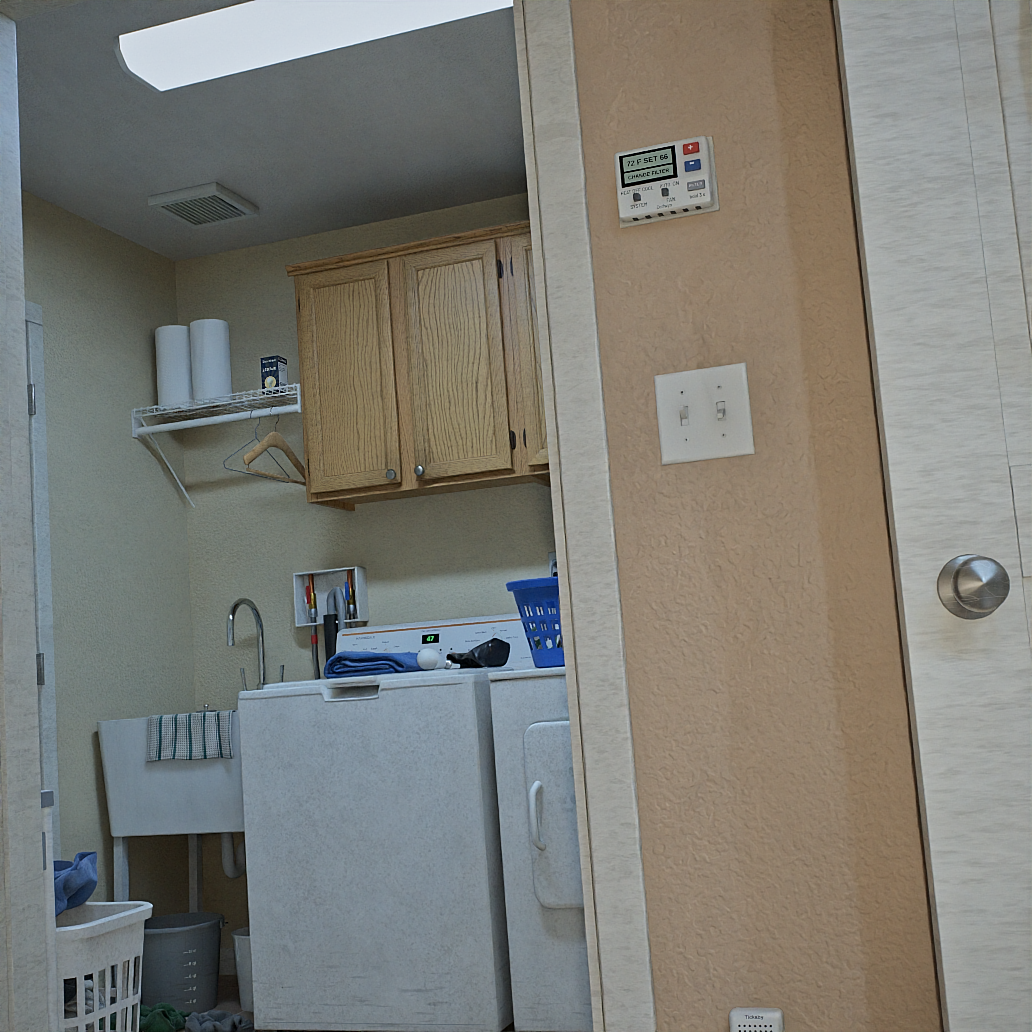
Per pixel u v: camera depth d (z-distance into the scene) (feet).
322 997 11.562
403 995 11.323
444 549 14.332
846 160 5.411
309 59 10.994
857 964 5.132
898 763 5.147
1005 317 4.445
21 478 7.015
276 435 14.018
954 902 4.248
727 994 5.280
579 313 5.673
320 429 13.756
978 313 4.435
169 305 15.546
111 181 13.230
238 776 12.715
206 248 15.392
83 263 14.078
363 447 13.594
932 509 4.386
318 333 13.875
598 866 5.442
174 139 12.356
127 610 14.144
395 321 13.643
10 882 6.561
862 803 5.177
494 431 13.145
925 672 4.334
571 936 10.965
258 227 14.832
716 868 5.336
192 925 12.933
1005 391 4.419
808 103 5.482
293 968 11.674
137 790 13.066
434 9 9.873
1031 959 4.201
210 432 15.399
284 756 11.879
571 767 10.986
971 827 4.266
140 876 13.857
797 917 5.219
